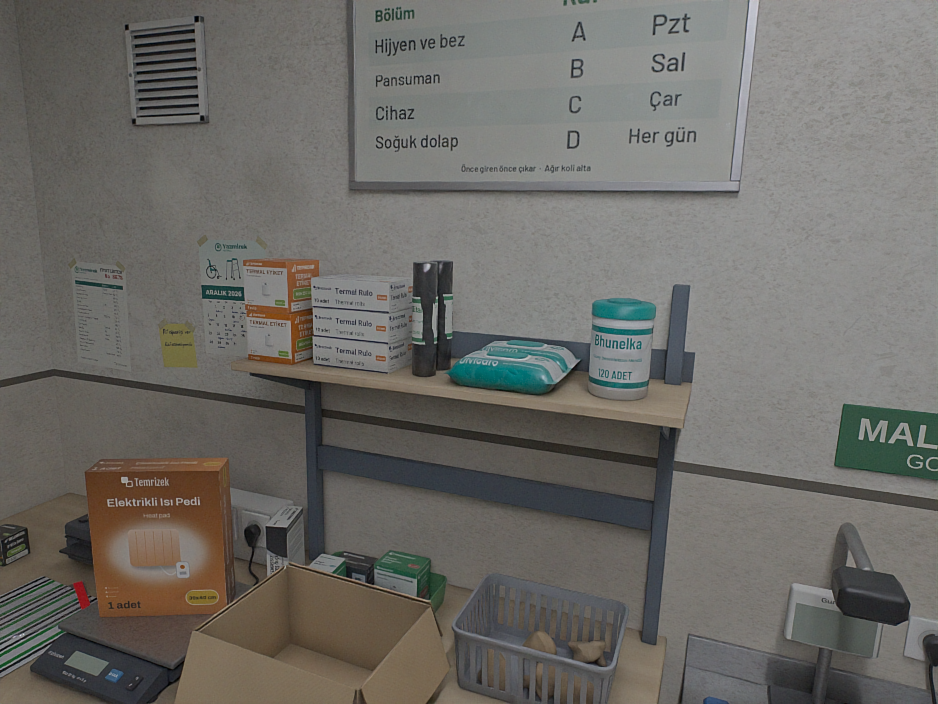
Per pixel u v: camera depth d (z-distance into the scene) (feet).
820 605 3.807
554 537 4.731
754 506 4.168
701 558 4.356
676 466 4.308
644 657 4.301
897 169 3.565
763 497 4.138
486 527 4.927
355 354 4.236
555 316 4.432
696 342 4.121
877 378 3.782
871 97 3.551
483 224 4.505
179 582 4.253
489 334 4.582
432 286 4.001
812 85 3.642
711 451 4.207
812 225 3.765
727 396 4.109
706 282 4.034
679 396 3.788
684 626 4.486
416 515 5.143
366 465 5.061
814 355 3.883
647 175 4.024
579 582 4.721
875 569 3.969
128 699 3.707
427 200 4.628
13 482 6.159
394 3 4.429
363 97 4.639
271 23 4.838
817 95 3.642
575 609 4.772
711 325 4.069
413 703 3.435
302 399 5.356
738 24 3.698
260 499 5.419
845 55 3.560
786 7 3.622
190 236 5.486
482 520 4.929
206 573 4.257
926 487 3.789
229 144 5.171
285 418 5.456
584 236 4.262
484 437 4.797
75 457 6.541
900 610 2.986
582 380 4.122
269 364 4.360
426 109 4.480
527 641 4.237
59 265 6.134
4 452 6.052
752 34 3.660
